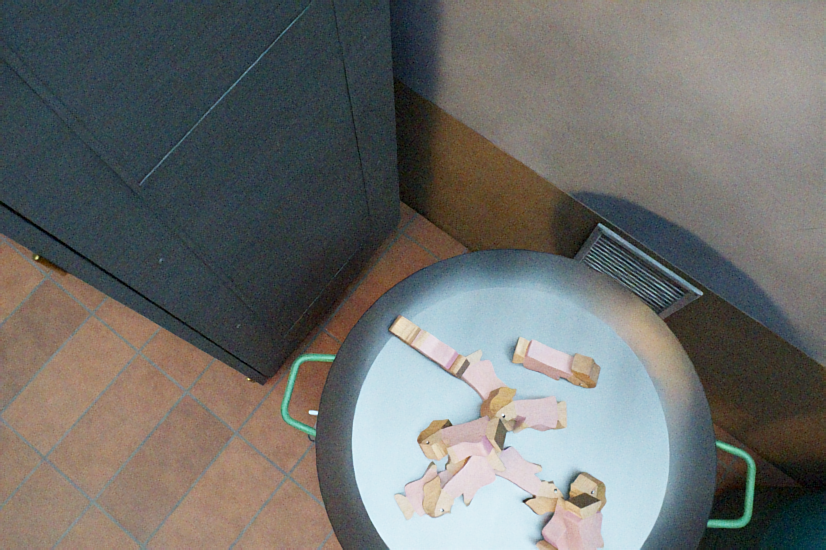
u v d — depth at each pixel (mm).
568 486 728
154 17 510
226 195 774
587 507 663
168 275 777
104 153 554
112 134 551
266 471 1443
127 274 702
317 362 1505
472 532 717
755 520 1114
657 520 717
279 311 1195
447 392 758
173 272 782
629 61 725
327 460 713
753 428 1336
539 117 927
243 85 665
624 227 1022
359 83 885
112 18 477
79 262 624
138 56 521
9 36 418
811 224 748
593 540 675
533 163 1043
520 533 716
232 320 1032
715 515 1260
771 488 1233
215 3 557
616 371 762
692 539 682
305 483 1435
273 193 875
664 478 730
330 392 729
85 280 650
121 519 1420
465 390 758
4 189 492
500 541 714
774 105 646
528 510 722
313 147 889
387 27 852
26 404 1488
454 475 703
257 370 1310
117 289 708
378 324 759
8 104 449
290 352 1427
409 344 751
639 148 838
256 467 1445
